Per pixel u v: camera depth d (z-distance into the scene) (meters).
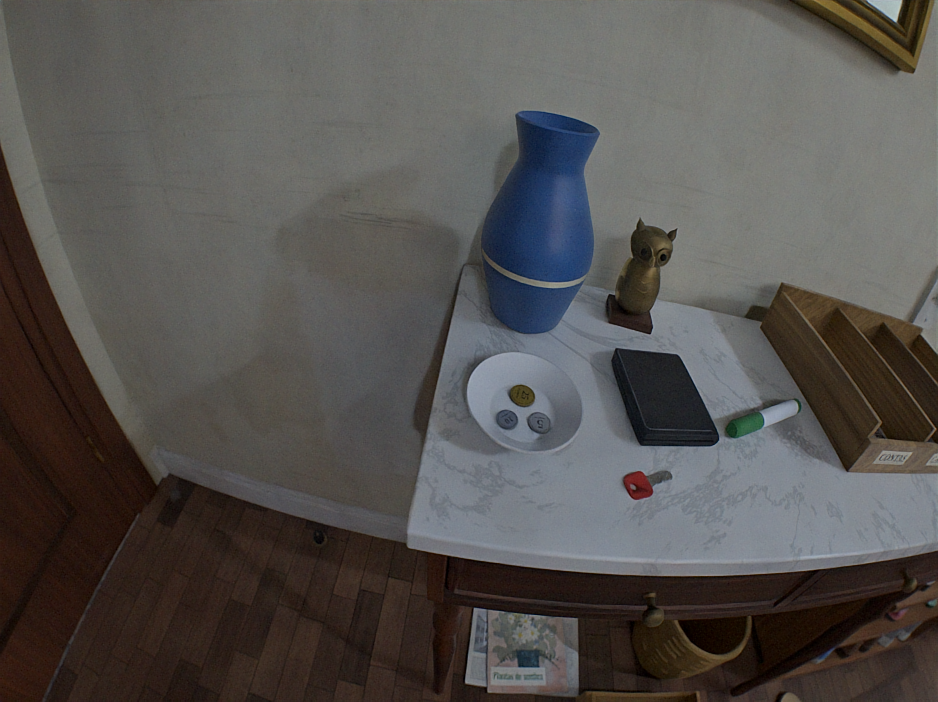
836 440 0.351
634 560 0.260
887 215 0.435
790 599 0.342
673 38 0.381
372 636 0.841
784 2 0.330
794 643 0.707
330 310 0.642
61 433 0.648
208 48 0.420
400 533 1.006
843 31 0.327
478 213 0.529
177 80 0.442
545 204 0.357
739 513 0.291
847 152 0.405
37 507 0.567
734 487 0.311
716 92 0.405
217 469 0.980
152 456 0.971
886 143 0.382
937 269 0.455
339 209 0.542
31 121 0.462
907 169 0.391
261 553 0.937
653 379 0.382
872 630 0.622
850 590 0.348
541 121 0.388
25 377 0.547
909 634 0.721
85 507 0.715
